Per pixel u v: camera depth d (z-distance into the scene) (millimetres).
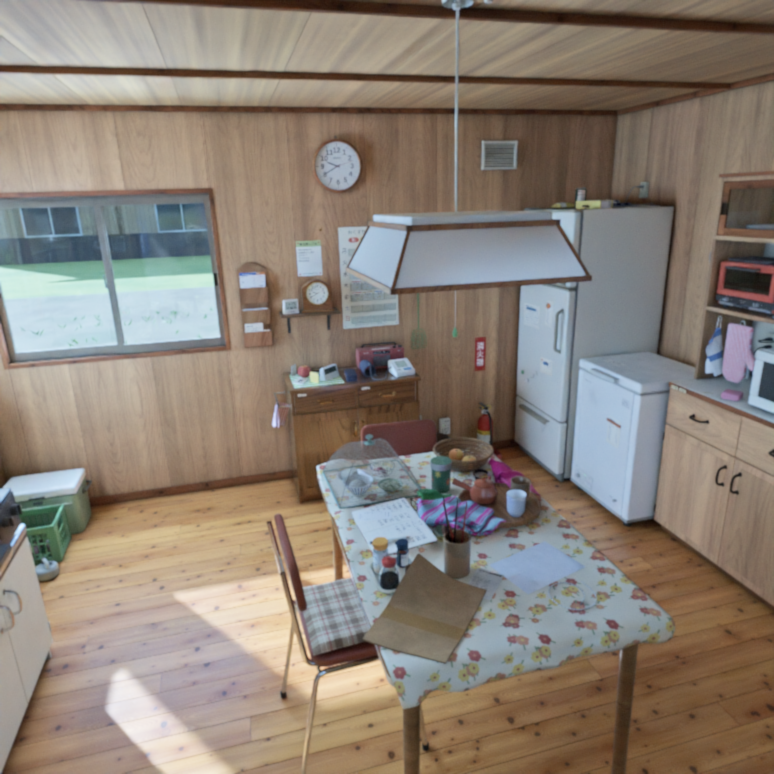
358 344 3833
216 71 2358
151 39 1899
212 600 2767
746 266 2673
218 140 3274
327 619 1896
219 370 3643
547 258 1548
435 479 2241
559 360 3582
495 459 2525
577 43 2103
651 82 2855
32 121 3023
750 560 2620
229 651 2448
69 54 2054
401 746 2000
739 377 2750
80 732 2090
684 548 3065
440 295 3885
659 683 2227
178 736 2062
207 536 3303
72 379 3433
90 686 2289
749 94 2895
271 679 2298
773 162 2809
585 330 3512
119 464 3648
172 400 3620
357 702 2181
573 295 3423
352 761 1952
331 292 3567
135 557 3125
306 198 3486
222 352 3616
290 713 2142
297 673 2323
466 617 1573
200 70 2343
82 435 3542
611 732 2030
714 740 1989
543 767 1912
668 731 2027
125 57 2117
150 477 3723
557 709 2127
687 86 2911
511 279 1514
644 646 2410
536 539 1930
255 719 2121
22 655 2114
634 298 3538
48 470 3546
